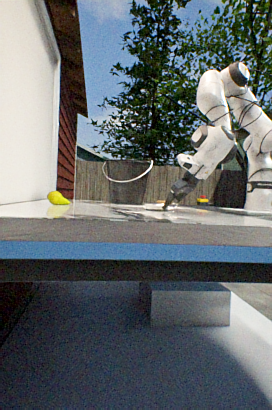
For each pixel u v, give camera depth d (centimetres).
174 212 104.5
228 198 653.0
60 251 35.1
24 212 72.7
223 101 111.9
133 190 166.7
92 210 93.0
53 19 267.5
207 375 96.1
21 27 130.2
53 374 92.9
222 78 117.6
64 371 94.4
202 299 130.1
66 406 81.0
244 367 102.4
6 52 110.4
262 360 107.8
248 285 271.2
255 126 127.9
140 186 168.8
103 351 106.1
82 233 42.5
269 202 128.4
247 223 72.2
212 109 112.6
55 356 102.2
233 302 162.4
